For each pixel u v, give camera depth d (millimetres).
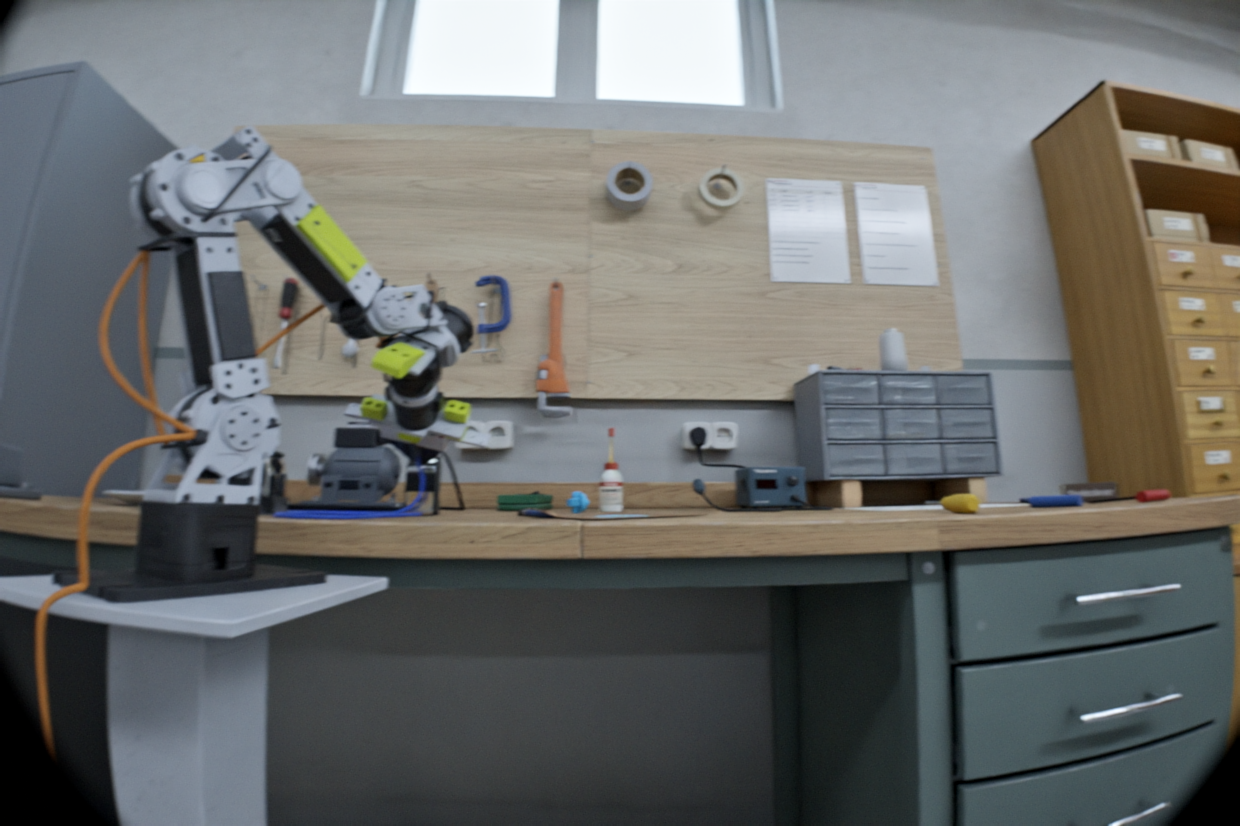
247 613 420
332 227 662
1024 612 740
